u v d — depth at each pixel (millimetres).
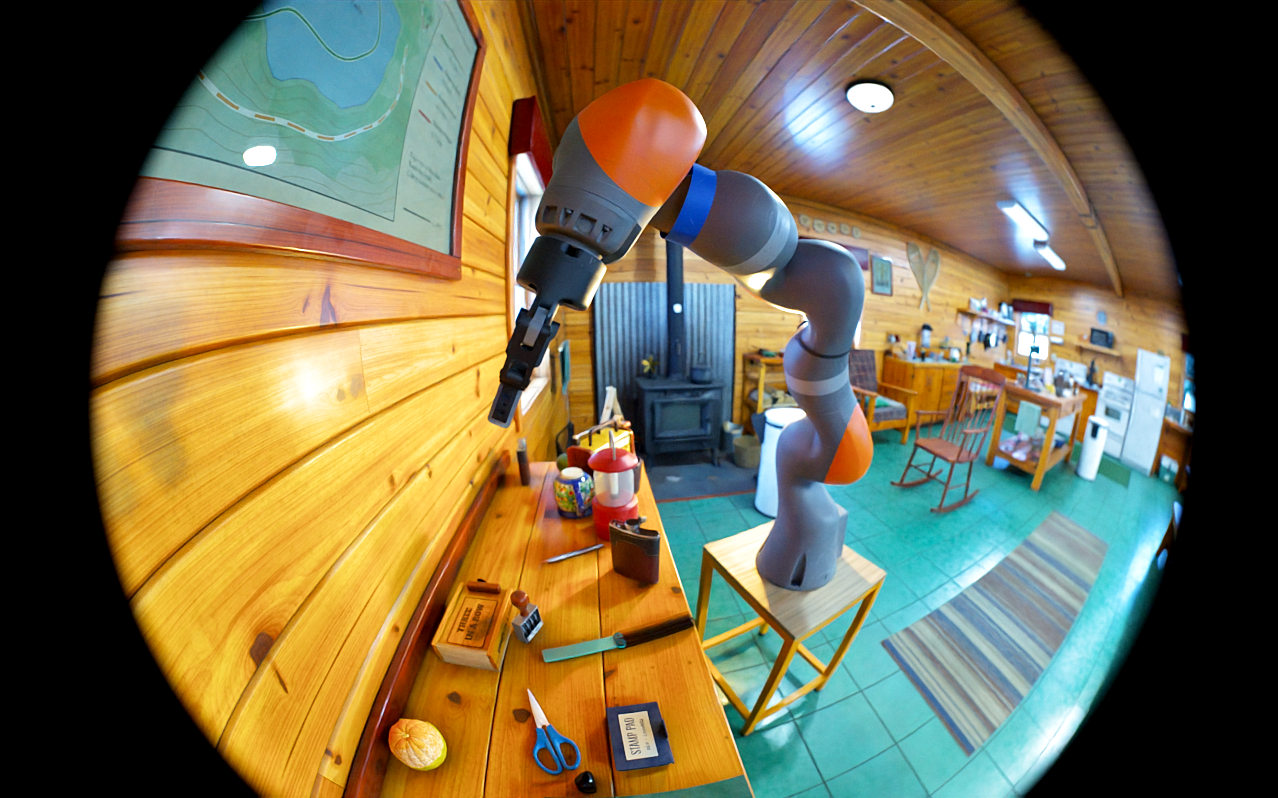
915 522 1851
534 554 660
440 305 626
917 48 579
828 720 746
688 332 3464
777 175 2706
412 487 489
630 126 238
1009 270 3595
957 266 3720
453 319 703
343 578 268
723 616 1397
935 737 458
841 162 2141
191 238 63
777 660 652
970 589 1102
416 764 162
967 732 384
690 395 2851
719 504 2421
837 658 831
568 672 385
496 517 788
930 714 572
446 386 666
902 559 1537
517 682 355
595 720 307
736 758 239
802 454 728
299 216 189
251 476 162
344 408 327
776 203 367
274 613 141
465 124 552
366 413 377
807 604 695
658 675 384
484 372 932
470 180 706
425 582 467
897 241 3515
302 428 246
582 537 727
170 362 71
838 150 1944
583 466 875
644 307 3353
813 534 740
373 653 269
